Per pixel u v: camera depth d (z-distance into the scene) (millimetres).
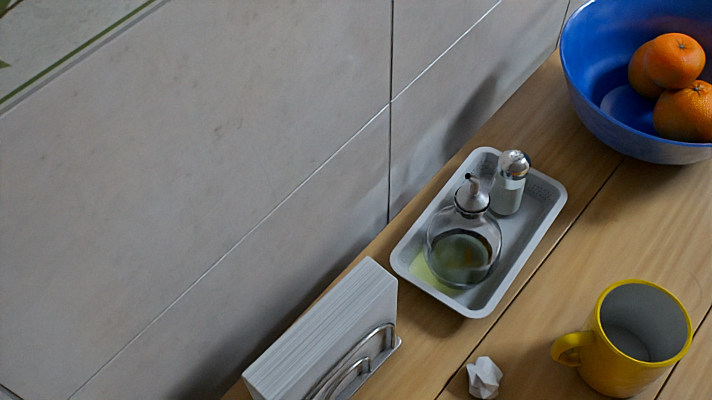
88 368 493
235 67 437
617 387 607
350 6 505
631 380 585
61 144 358
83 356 480
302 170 586
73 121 356
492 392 622
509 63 870
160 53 379
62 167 368
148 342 540
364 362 638
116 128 383
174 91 405
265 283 652
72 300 436
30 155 346
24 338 419
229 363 688
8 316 398
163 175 440
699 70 719
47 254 395
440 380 647
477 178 573
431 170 858
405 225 747
